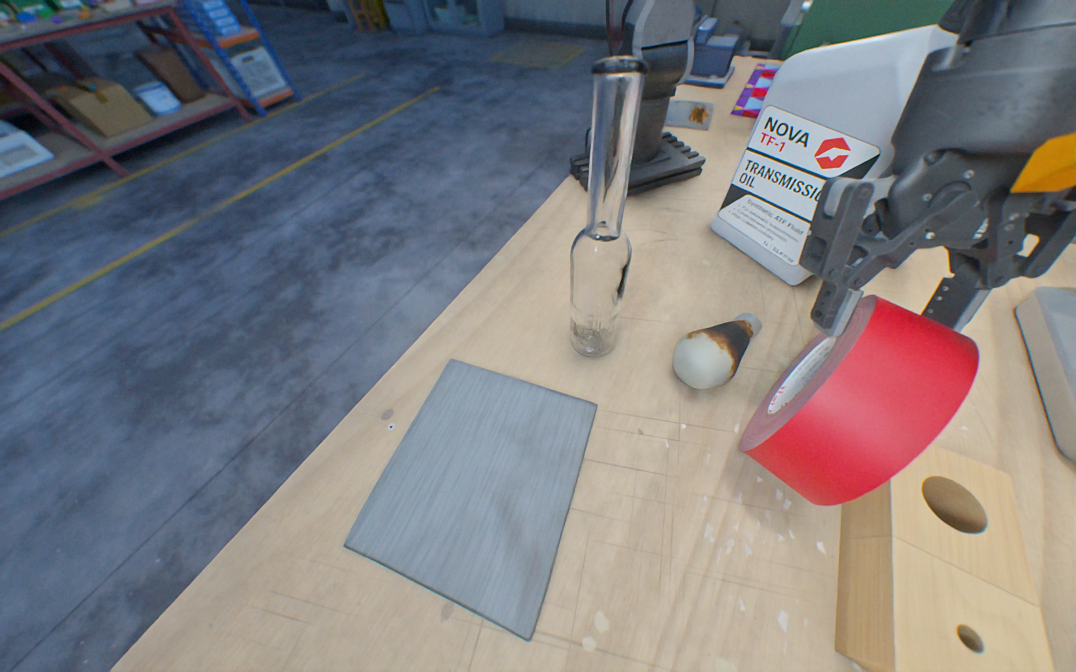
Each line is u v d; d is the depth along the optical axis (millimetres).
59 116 2076
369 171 2274
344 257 1752
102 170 2476
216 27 2529
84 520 1054
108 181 2370
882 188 189
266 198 2134
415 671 222
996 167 176
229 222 1994
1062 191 186
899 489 227
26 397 1335
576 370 351
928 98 173
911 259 422
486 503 276
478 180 2138
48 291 1706
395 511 275
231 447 1172
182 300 1620
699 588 241
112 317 1575
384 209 1996
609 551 256
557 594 242
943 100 166
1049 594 230
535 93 2949
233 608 247
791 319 376
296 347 1418
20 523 1058
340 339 1432
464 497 279
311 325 1486
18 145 2083
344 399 1261
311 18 5177
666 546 256
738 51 3238
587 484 285
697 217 493
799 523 261
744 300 396
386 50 3956
